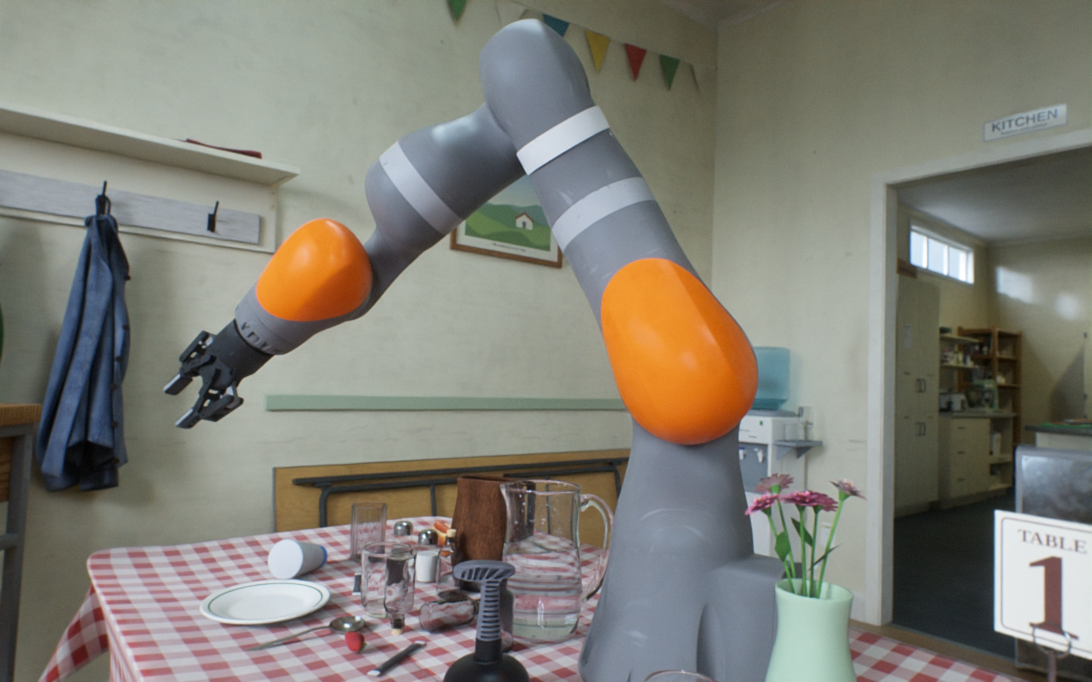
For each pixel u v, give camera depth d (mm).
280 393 2375
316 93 2471
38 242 1946
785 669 585
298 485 2378
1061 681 2583
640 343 734
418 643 866
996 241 8450
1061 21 2710
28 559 1923
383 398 2605
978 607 3446
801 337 3504
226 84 2275
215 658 796
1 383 1890
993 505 6685
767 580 718
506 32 803
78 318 1874
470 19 2906
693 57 3883
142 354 2109
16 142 1900
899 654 868
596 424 3351
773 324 3634
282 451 2377
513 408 3003
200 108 2223
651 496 794
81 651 1112
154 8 2142
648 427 779
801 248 3533
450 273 2825
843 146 3388
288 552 1106
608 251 793
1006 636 3045
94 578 1042
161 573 1112
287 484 2356
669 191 3731
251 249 2299
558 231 846
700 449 834
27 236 1931
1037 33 2772
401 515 2596
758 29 3817
